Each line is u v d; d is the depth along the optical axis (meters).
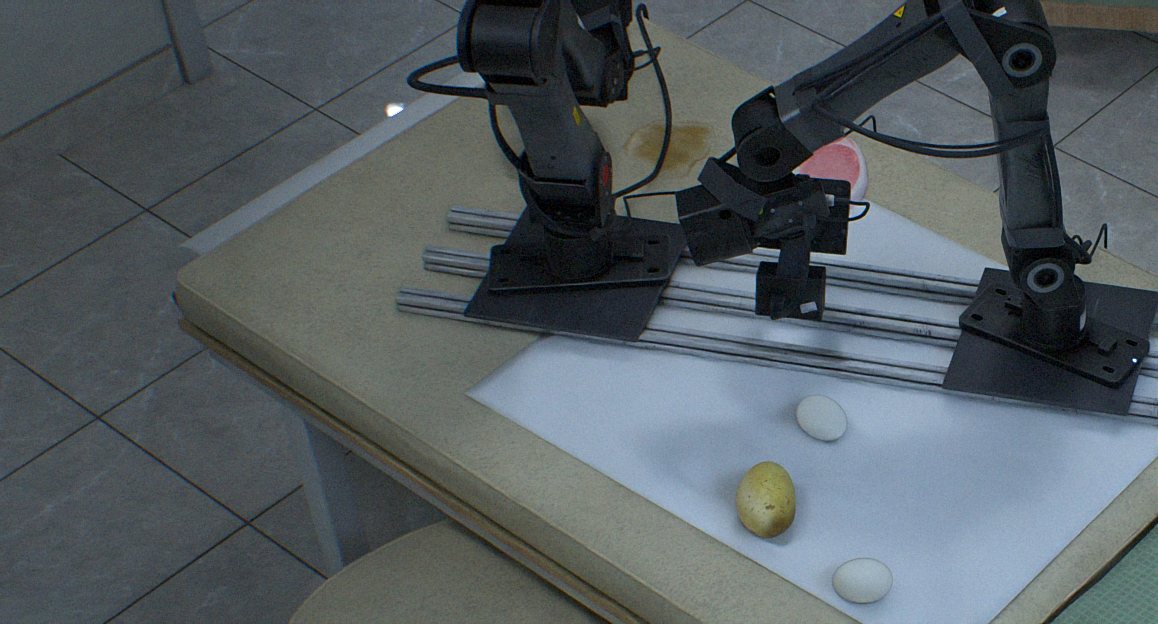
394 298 2.678
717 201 2.370
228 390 3.592
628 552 2.404
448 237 2.753
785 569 2.382
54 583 3.319
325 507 2.826
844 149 2.832
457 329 2.640
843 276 2.673
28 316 3.714
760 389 2.566
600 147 2.595
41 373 3.622
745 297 2.645
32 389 3.597
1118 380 2.519
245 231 2.776
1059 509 2.437
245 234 2.763
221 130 4.045
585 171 2.546
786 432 2.519
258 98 4.108
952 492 2.455
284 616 3.273
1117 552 2.407
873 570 2.325
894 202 2.791
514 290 2.632
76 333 3.685
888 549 2.400
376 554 2.666
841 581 2.327
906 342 2.617
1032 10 2.300
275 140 4.025
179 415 3.555
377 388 2.576
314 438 2.759
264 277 2.706
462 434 2.524
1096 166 3.958
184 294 2.711
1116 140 4.007
